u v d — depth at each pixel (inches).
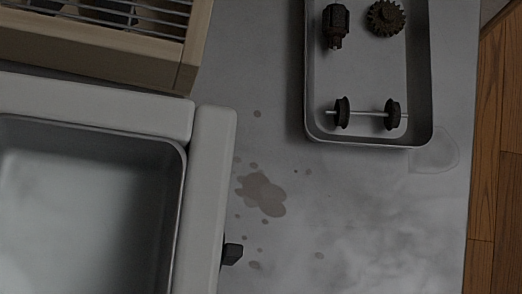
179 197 17.40
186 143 18.09
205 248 17.40
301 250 23.06
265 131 23.66
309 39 24.37
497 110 64.41
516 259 61.91
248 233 22.94
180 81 22.19
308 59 24.19
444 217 23.92
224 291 22.48
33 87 17.59
